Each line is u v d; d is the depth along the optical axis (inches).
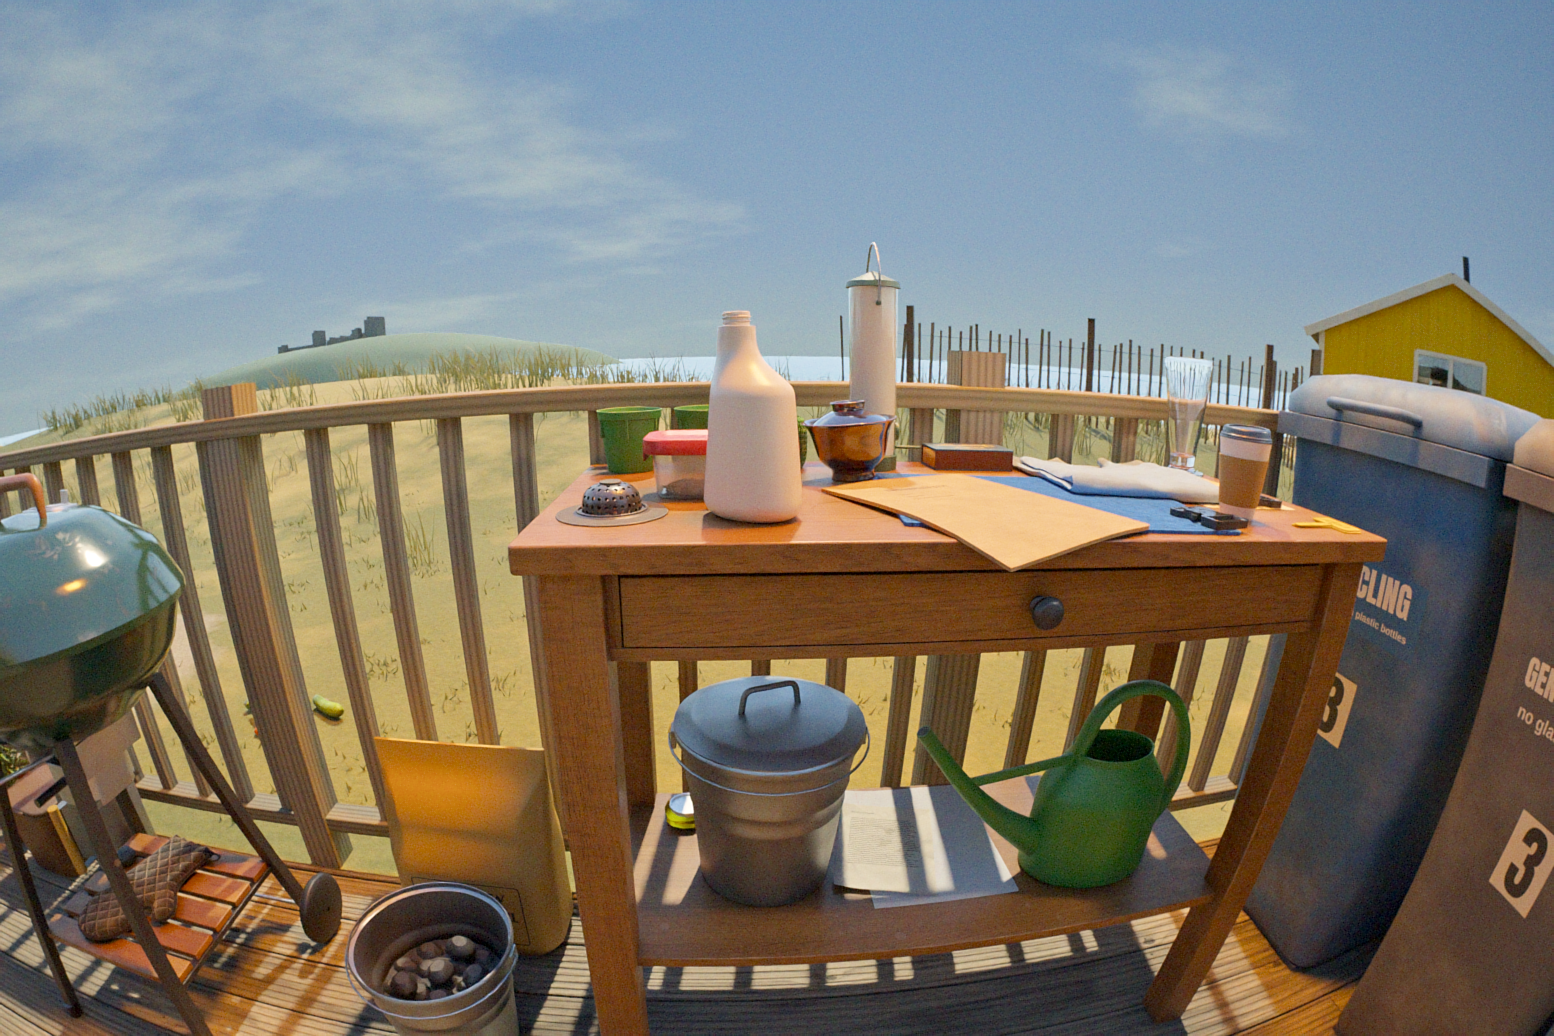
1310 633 25.11
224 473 41.57
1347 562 22.50
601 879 28.50
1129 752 35.12
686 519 26.32
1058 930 30.46
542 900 42.26
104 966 35.60
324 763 51.24
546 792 42.29
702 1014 39.43
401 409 40.01
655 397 39.57
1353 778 30.51
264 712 47.15
